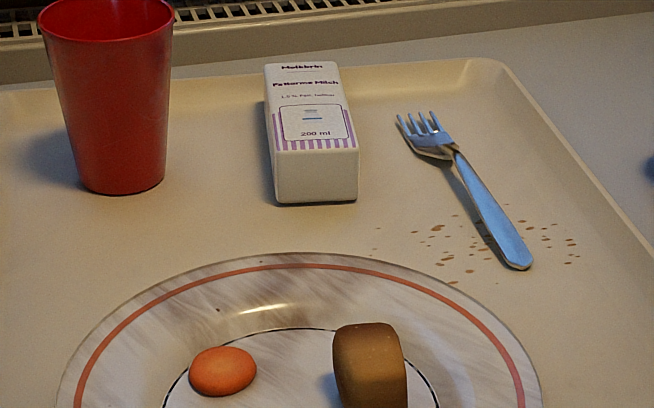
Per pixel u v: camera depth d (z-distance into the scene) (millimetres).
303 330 547
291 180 645
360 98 768
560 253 616
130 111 633
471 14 1006
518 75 813
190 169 692
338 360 491
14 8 1001
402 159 704
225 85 756
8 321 564
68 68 619
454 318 535
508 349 514
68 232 632
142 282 592
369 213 650
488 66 779
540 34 875
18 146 716
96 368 503
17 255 613
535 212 652
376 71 773
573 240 626
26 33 944
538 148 699
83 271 600
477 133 734
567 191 658
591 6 1035
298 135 649
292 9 981
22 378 528
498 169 694
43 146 716
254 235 630
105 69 614
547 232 634
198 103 753
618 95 785
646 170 697
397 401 482
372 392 478
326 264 570
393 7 987
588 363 538
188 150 713
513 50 850
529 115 722
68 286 589
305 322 550
